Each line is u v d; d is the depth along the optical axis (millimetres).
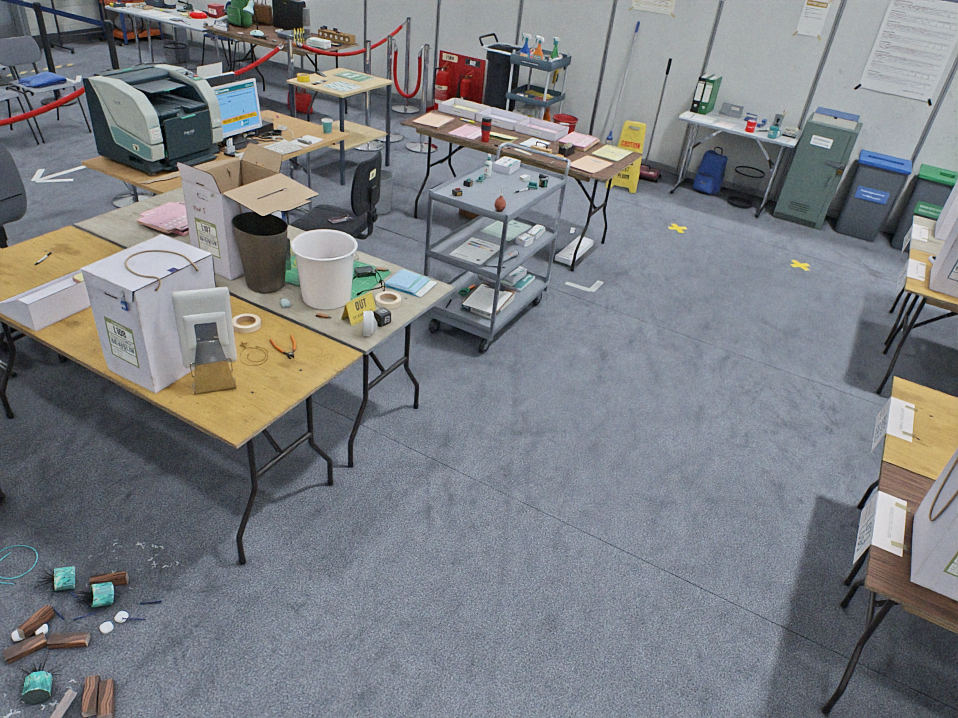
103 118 4119
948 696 2678
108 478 3171
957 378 4590
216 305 2402
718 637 2802
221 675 2475
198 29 7539
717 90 6673
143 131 3979
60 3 9100
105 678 2422
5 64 6290
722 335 4741
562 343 4464
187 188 3062
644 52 6948
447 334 4419
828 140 6099
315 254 3139
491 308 4225
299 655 2567
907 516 2430
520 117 5654
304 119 7641
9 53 6300
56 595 2663
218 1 9308
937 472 2641
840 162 6164
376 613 2743
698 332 4742
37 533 2887
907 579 2196
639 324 4751
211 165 3204
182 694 2405
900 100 6071
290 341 2850
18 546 2825
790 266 5759
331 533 3043
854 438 3954
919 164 6223
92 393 3633
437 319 4291
